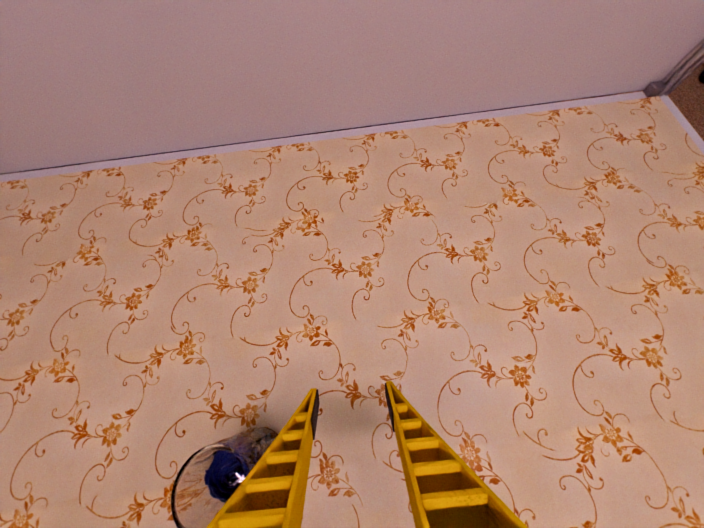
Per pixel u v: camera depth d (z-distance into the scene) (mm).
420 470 120
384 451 320
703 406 324
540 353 352
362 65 408
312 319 379
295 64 395
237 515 106
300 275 403
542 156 465
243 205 452
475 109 505
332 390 346
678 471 303
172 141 484
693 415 321
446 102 484
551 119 494
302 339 370
